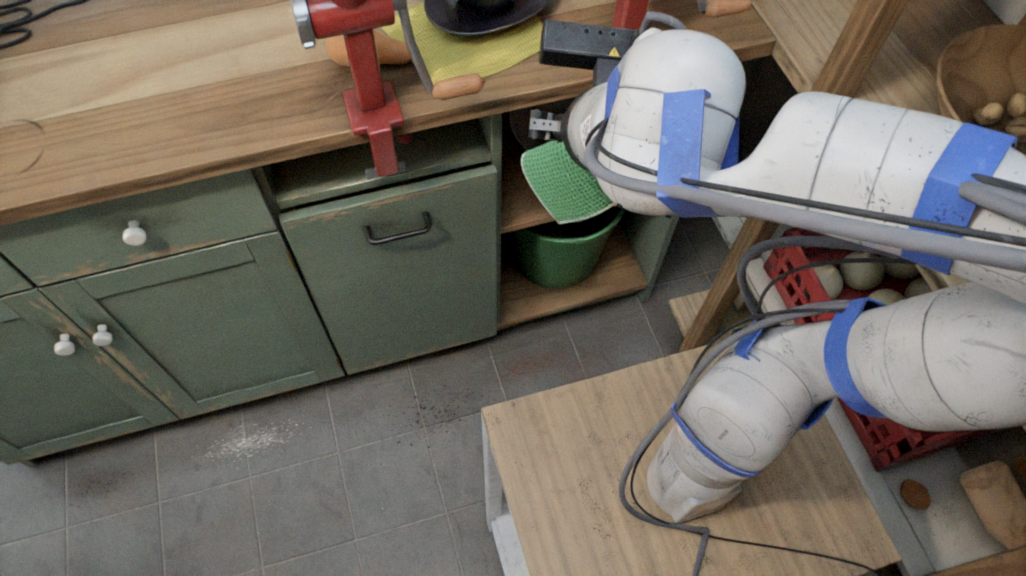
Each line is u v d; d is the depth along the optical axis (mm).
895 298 1206
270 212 1096
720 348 638
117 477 1597
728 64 385
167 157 929
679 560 854
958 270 333
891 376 460
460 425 1668
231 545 1528
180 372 1420
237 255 1153
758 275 1317
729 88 388
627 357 1758
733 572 848
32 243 994
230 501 1575
